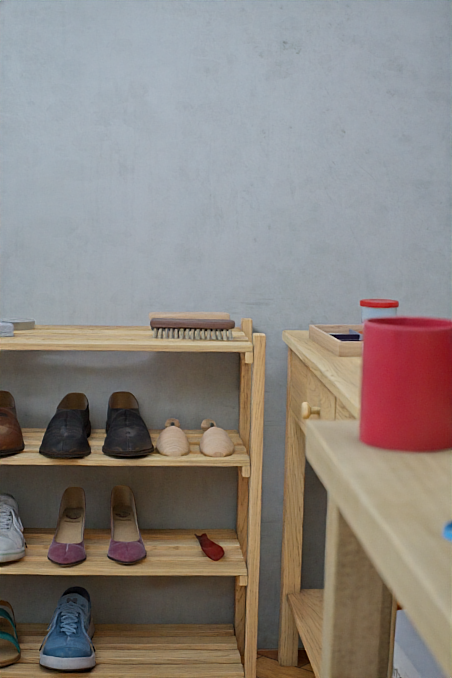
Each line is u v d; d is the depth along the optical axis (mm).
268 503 2736
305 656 2737
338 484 888
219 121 2617
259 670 2653
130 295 2652
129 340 2445
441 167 2664
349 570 1018
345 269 2679
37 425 2675
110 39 2577
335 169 2648
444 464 893
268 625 2775
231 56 2600
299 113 2627
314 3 2597
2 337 2426
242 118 2619
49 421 2676
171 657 2544
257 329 2682
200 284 2660
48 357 2657
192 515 2727
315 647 2336
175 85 2600
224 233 2649
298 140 2634
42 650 2495
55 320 2648
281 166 2639
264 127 2625
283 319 2683
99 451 2470
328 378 2021
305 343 2421
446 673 575
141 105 2600
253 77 2609
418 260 2688
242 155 2630
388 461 902
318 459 982
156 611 2751
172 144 2616
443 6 2617
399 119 2644
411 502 786
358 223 2667
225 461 2409
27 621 2733
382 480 844
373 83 2629
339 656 1028
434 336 920
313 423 1039
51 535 2650
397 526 731
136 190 2624
